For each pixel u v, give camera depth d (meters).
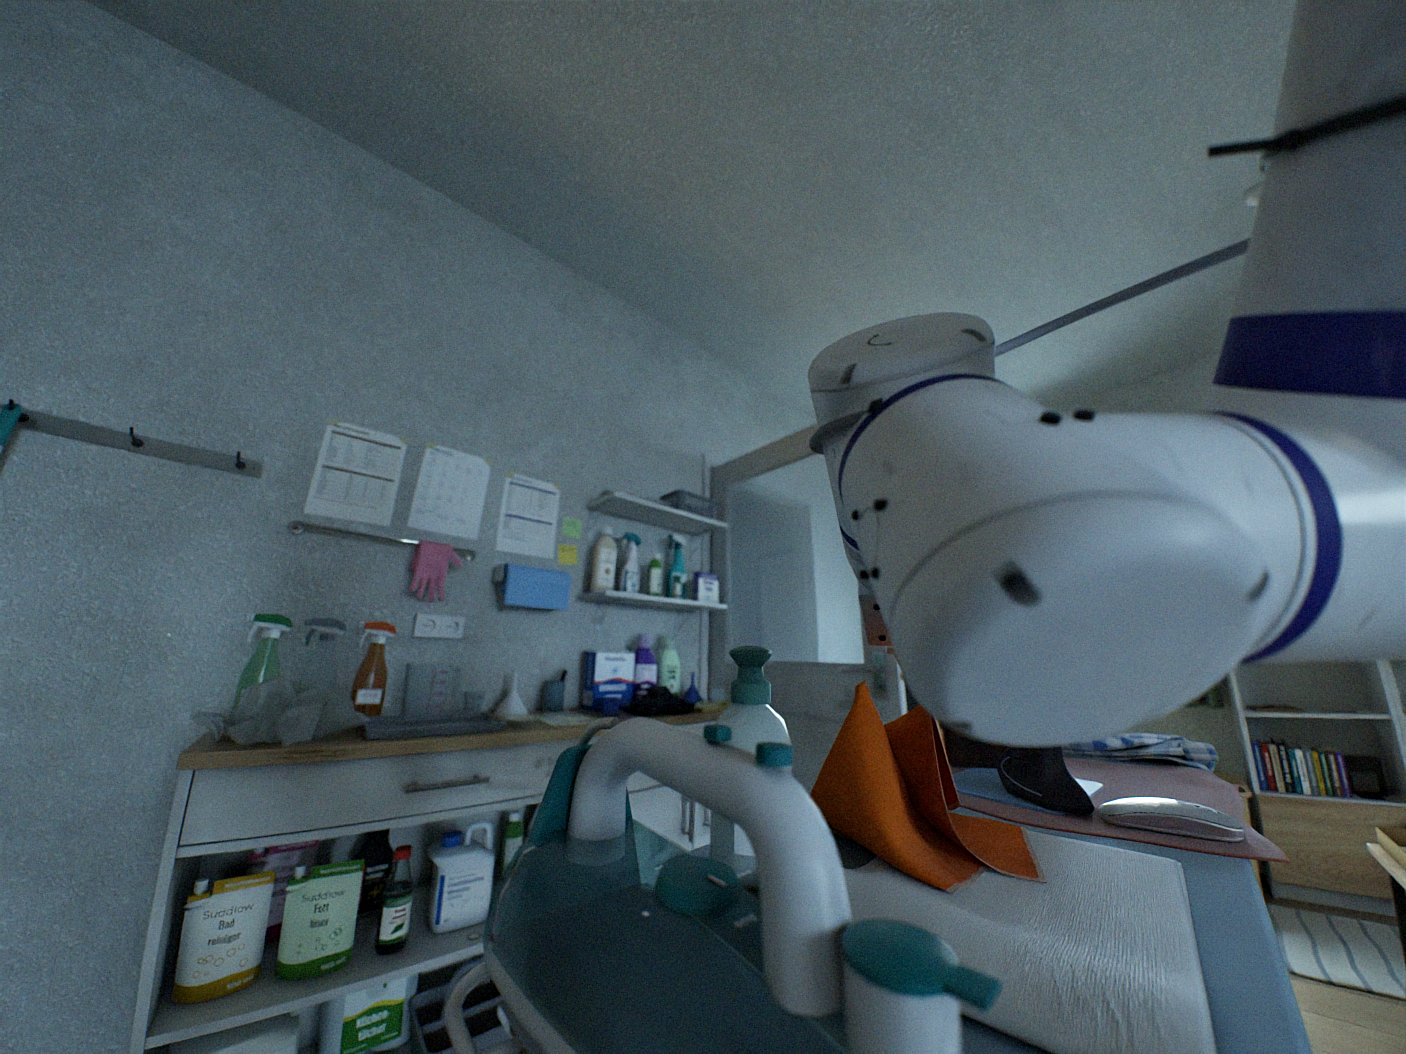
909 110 1.288
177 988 0.643
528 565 1.533
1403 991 0.975
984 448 0.136
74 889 0.733
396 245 1.435
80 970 0.707
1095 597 0.100
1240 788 0.501
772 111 1.312
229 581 1.009
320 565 1.141
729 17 1.092
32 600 0.782
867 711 0.416
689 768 0.195
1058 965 0.193
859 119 1.322
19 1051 0.625
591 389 1.872
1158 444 0.126
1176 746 0.663
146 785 0.842
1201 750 0.582
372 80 1.218
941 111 1.283
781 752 0.173
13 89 0.846
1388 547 0.107
